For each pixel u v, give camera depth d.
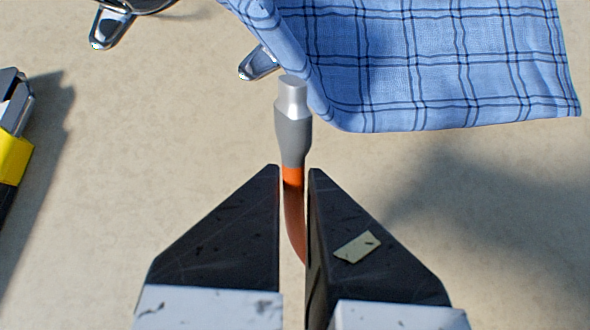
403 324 0.064
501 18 0.229
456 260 0.201
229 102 0.213
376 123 0.202
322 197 0.110
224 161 0.206
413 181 0.209
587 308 0.199
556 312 0.198
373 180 0.208
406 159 0.211
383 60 0.219
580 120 0.222
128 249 0.193
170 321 0.059
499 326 0.195
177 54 0.218
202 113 0.211
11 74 0.195
